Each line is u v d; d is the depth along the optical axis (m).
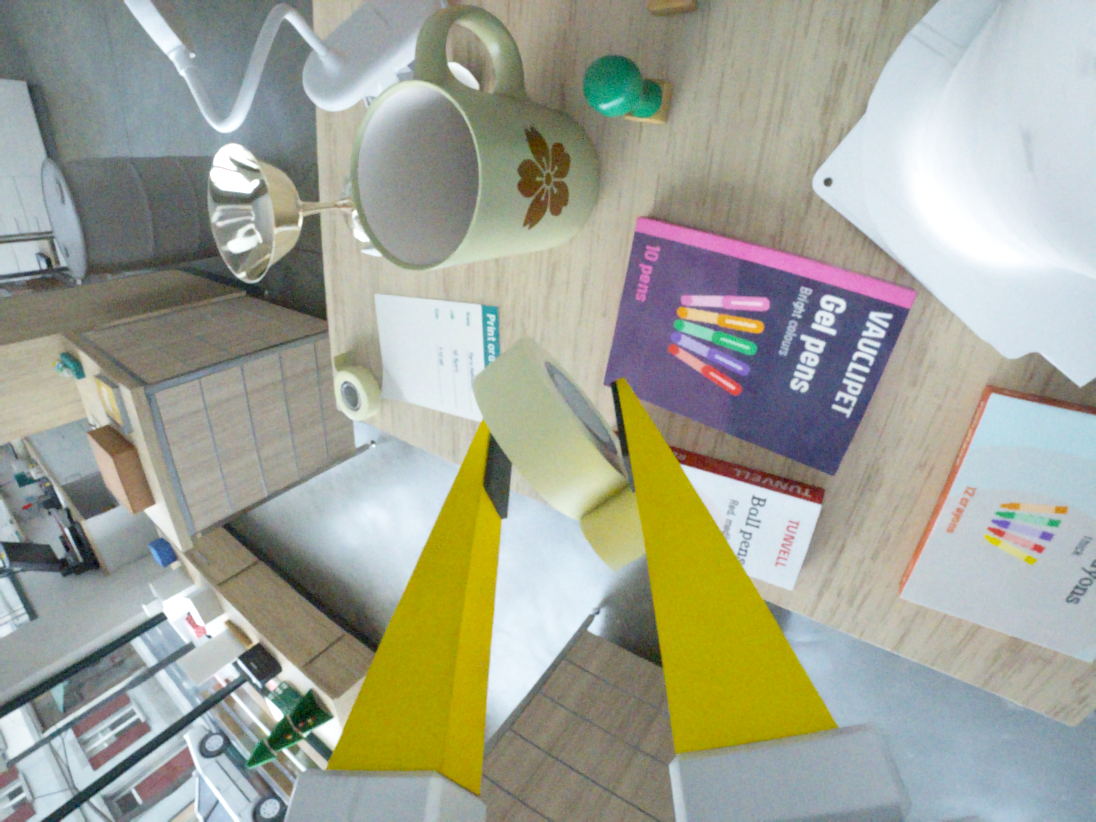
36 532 4.324
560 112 0.307
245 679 3.463
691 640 0.082
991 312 0.173
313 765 3.193
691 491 0.107
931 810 1.336
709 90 0.263
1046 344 0.166
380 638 2.955
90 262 1.741
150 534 4.272
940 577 0.268
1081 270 0.070
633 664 1.614
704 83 0.263
